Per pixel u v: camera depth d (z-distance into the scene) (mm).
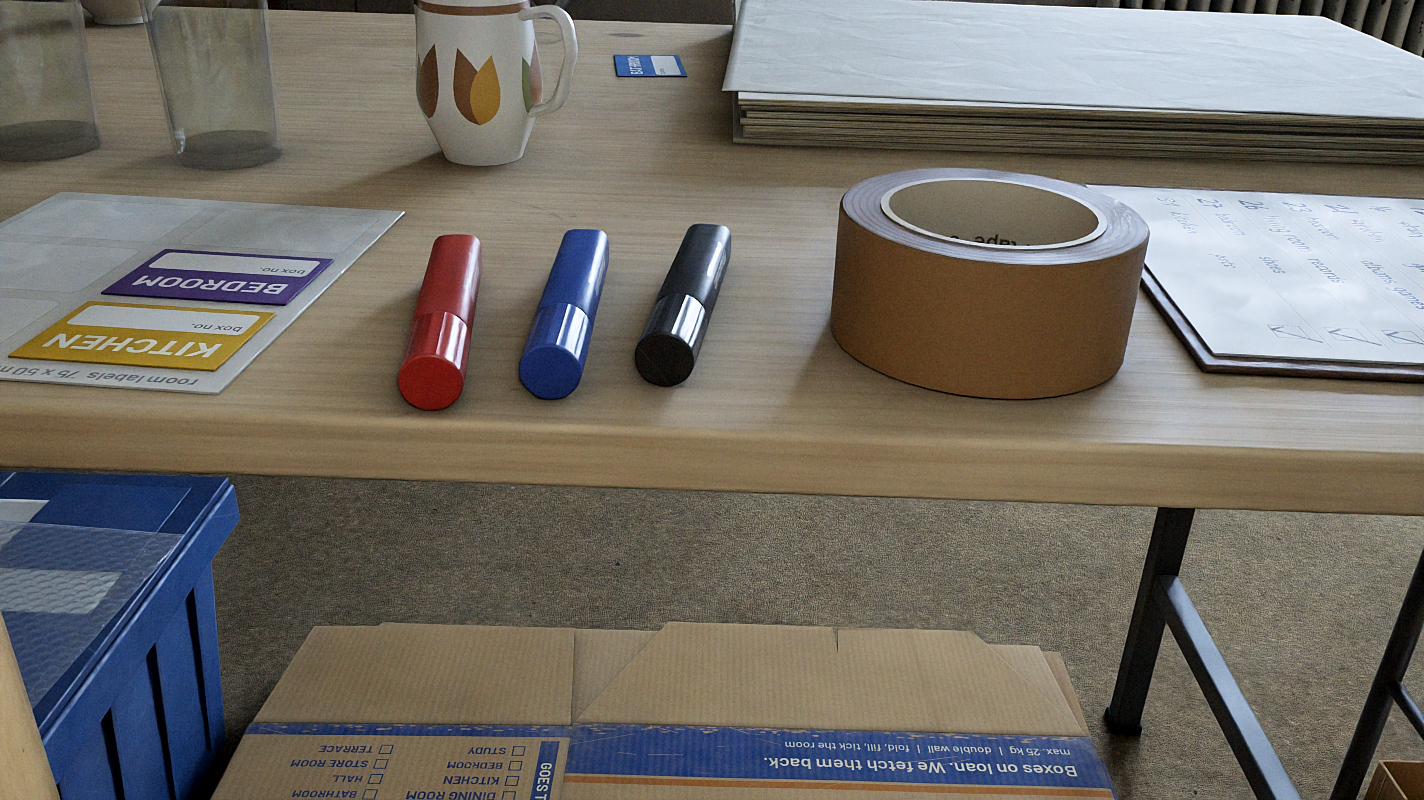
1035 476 383
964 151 689
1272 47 865
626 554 1620
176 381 395
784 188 613
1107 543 1680
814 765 1169
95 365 404
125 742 1033
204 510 1127
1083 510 1756
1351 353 436
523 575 1570
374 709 1229
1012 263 381
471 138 620
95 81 780
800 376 415
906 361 409
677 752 1180
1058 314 390
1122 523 1728
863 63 768
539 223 553
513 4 600
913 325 401
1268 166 679
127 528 1090
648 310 464
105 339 421
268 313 445
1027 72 758
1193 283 495
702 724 1216
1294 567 1640
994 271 382
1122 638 1489
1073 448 378
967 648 1338
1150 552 1241
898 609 1528
